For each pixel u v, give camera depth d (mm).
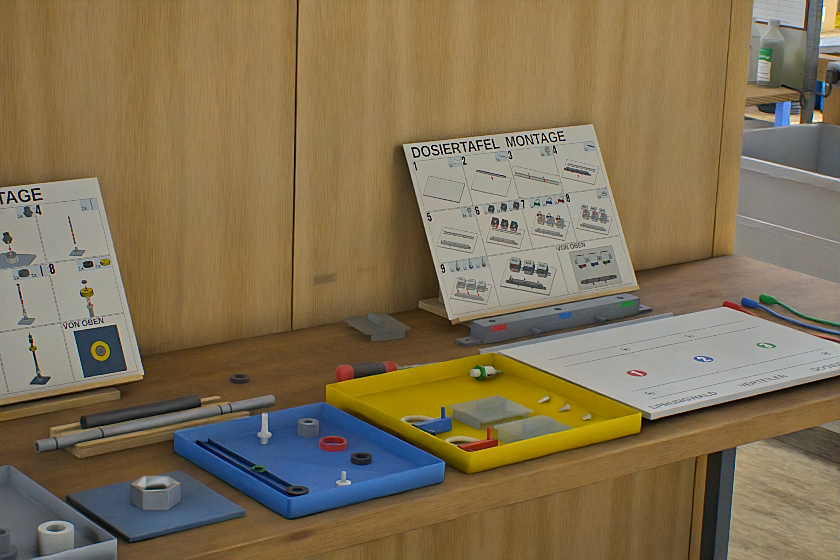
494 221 3160
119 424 2501
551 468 2481
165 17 2793
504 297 3130
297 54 2952
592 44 3322
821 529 4547
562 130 3298
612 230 3303
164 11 2790
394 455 2489
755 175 4964
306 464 2447
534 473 2464
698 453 2652
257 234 2982
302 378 2805
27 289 2658
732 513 4627
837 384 2870
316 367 2859
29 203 2694
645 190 3485
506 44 3203
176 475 2381
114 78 2765
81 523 2194
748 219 5000
